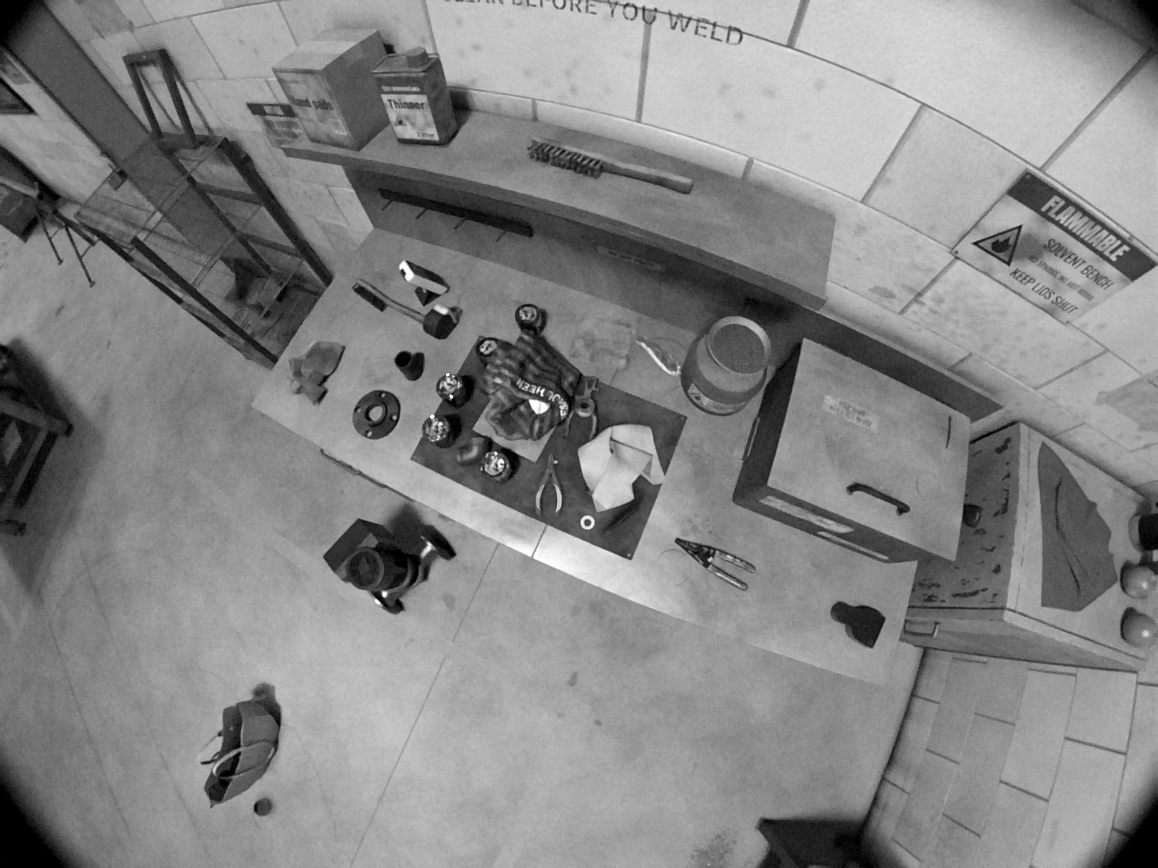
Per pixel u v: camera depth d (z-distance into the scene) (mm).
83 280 2442
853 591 890
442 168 700
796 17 414
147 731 1387
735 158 660
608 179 683
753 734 1509
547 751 1500
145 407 2021
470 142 725
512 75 665
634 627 1683
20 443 1718
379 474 992
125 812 1205
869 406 794
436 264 1206
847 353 835
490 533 948
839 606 857
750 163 659
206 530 1783
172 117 1073
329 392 1067
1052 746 778
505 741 1513
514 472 992
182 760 1359
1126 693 645
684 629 1677
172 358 2137
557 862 1315
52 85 1054
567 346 1108
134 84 869
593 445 981
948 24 325
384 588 1373
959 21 315
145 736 1376
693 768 1466
